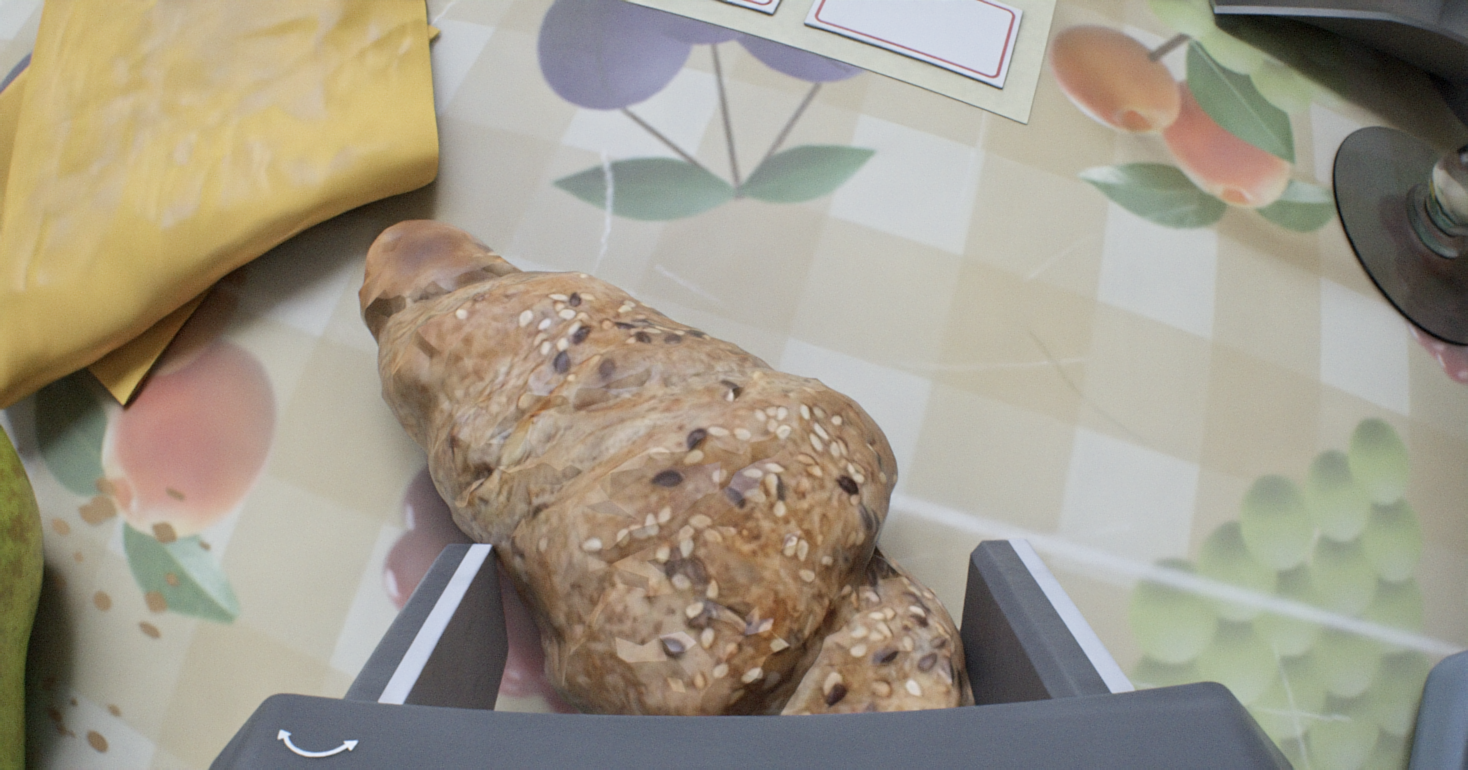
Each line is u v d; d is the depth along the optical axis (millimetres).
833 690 125
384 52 205
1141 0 234
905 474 179
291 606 164
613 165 204
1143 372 189
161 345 181
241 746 72
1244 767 69
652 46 218
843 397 147
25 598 138
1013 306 194
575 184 202
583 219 198
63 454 173
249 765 69
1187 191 208
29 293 164
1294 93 225
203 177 177
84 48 186
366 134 187
